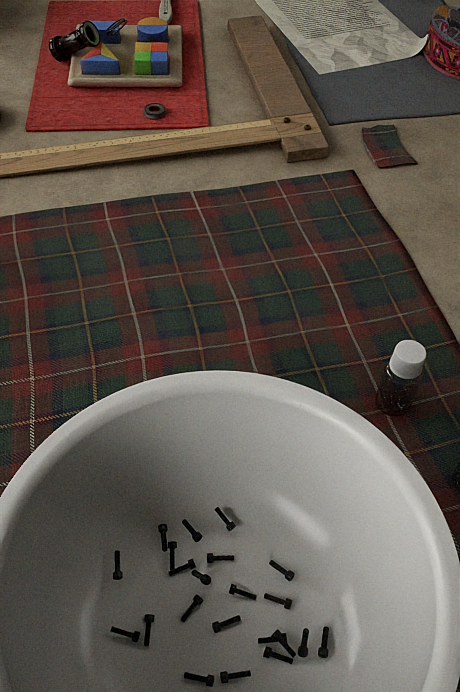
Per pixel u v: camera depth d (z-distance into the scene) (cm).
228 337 74.8
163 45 107.2
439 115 103.6
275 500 60.6
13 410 68.1
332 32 119.0
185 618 55.0
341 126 101.3
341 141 98.9
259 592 56.9
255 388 54.7
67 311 76.6
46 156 93.5
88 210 87.7
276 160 95.6
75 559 55.7
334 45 116.1
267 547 59.4
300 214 88.2
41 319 75.8
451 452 66.3
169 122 100.2
